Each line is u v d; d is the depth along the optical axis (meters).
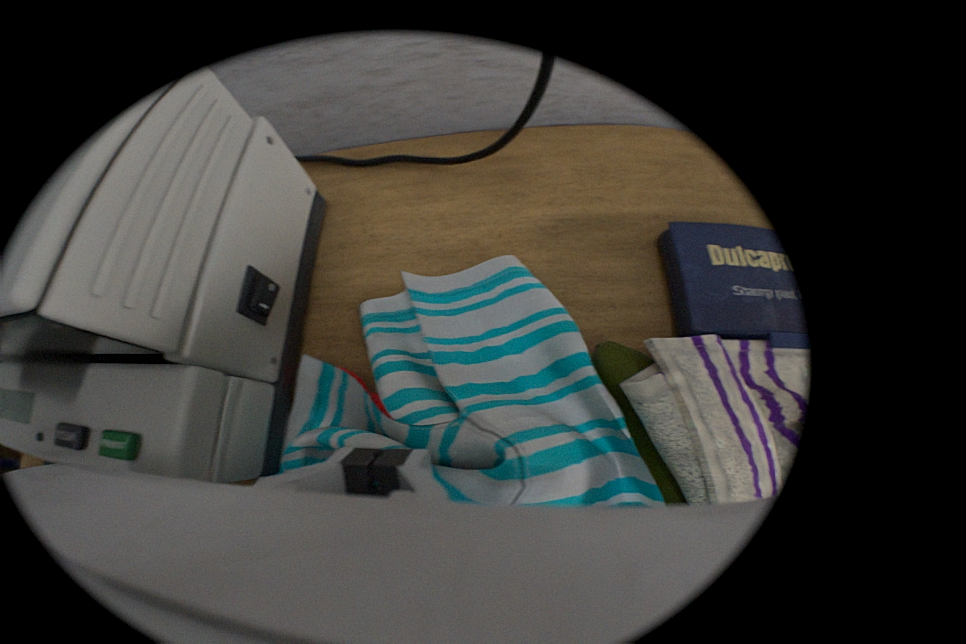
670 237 0.179
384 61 0.204
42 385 0.169
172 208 0.129
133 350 0.246
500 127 0.260
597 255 0.203
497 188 0.233
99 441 0.147
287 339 0.216
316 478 0.103
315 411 0.214
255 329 0.185
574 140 0.229
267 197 0.188
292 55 0.197
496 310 0.201
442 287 0.214
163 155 0.119
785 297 0.152
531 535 0.053
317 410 0.213
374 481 0.110
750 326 0.155
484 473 0.130
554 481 0.125
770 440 0.131
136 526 0.062
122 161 0.104
